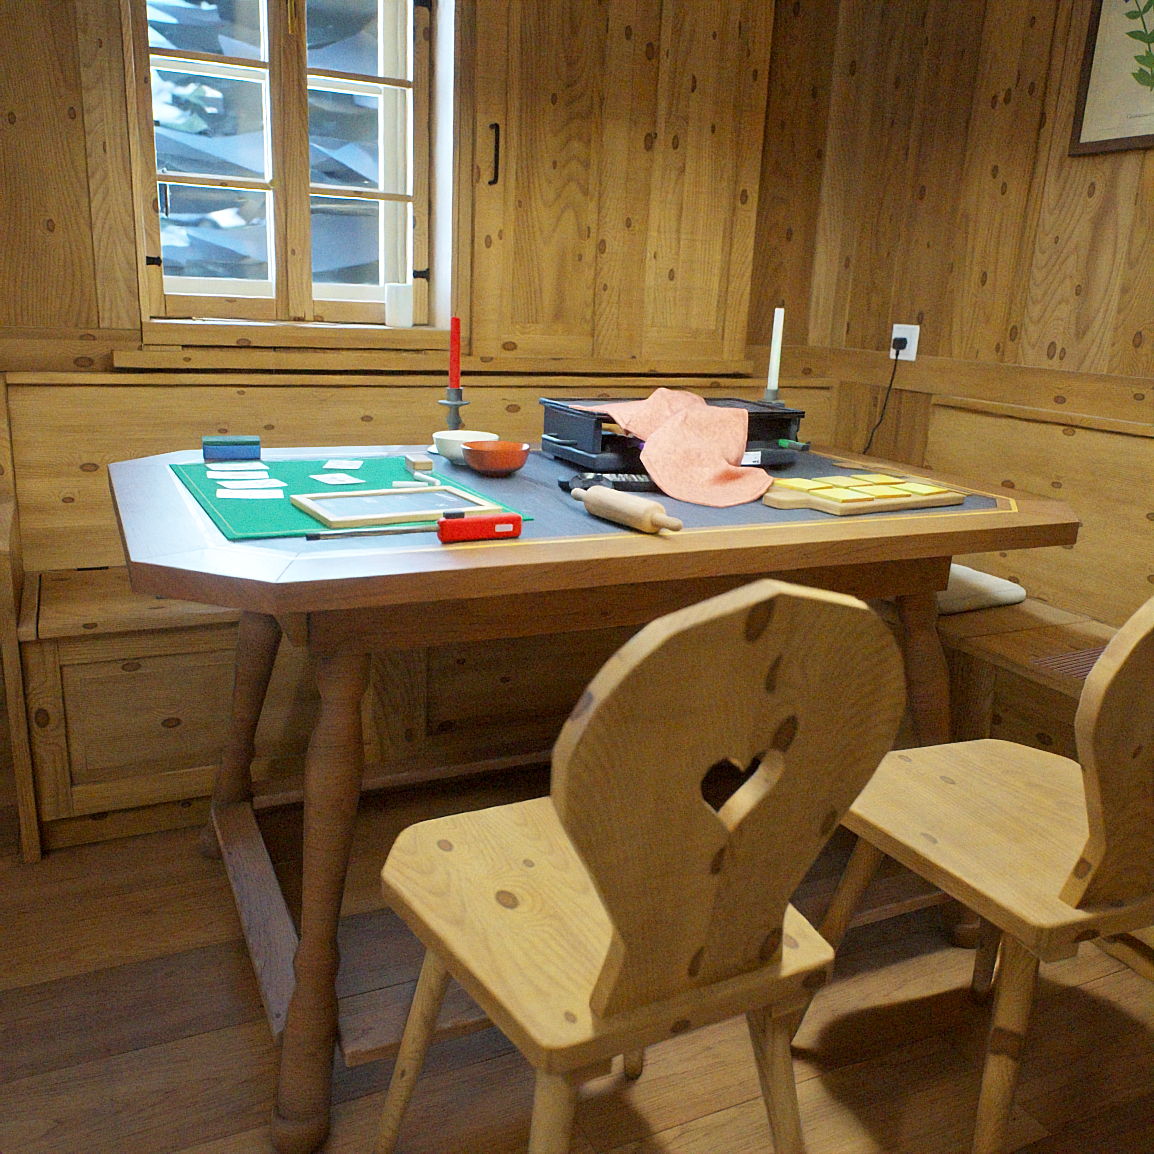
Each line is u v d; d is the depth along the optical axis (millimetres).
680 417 1701
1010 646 1946
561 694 2351
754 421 1909
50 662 1862
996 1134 1147
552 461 1901
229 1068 1445
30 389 2093
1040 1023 1612
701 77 2537
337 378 2334
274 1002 1392
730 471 1702
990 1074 1152
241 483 1537
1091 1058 1541
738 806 884
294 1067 1300
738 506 1564
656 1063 1490
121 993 1585
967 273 2495
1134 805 1059
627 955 882
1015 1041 1141
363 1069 1454
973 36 2423
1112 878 1101
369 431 2400
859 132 2775
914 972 1721
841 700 872
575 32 2376
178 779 2019
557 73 2383
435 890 1083
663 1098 1425
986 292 2434
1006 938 1153
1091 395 2203
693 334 2721
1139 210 2086
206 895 1845
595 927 1032
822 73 2720
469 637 1362
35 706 1870
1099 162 2158
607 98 2447
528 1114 1387
